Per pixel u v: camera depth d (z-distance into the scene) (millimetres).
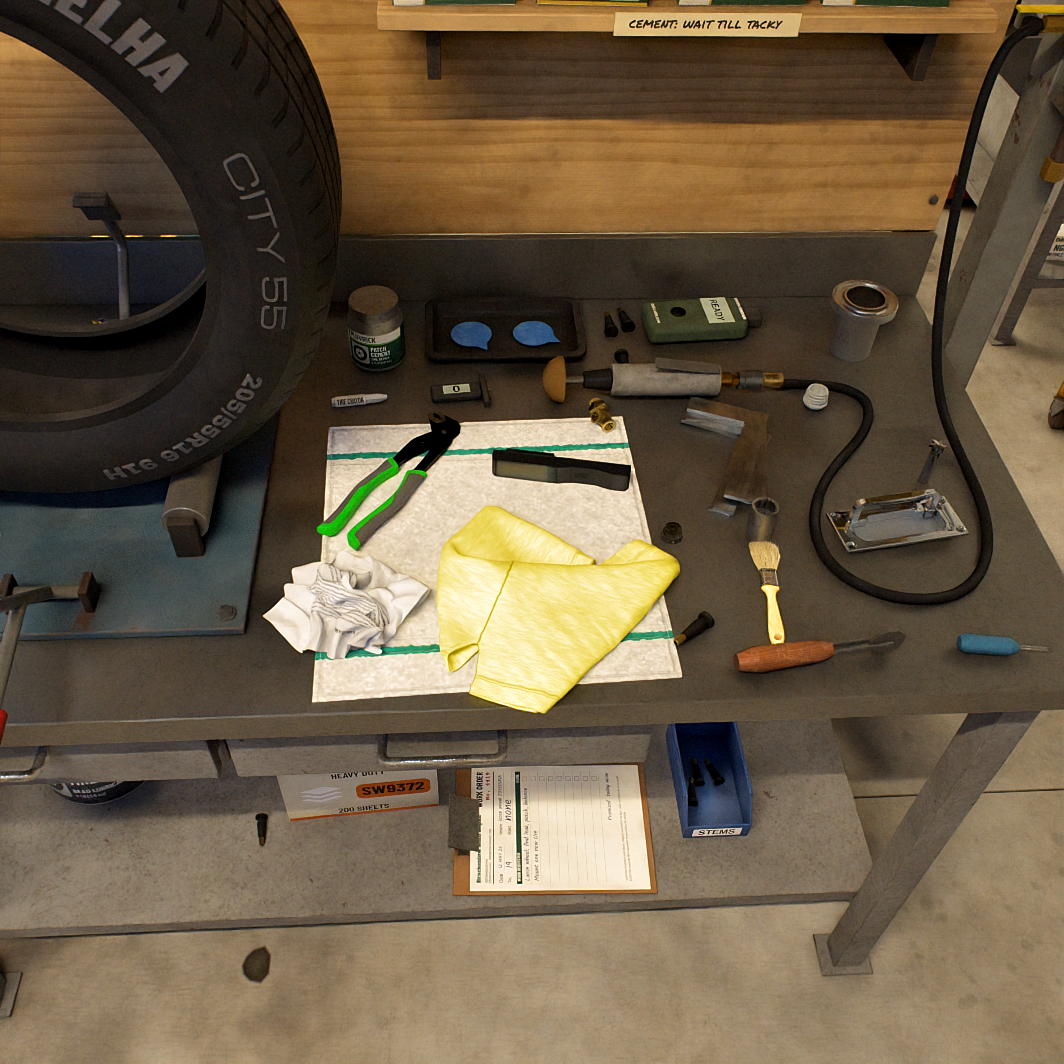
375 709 1024
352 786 1618
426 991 1695
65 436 1068
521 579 1082
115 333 1164
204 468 1146
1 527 1156
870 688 1058
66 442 1068
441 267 1448
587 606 1088
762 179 1391
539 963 1730
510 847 1650
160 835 1651
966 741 1253
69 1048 1622
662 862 1645
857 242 1457
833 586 1148
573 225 1425
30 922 1553
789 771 1761
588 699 1039
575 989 1704
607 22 1103
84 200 1219
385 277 1455
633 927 1776
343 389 1351
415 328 1443
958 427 1335
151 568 1122
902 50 1211
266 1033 1645
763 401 1358
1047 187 1346
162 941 1737
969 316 1491
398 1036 1647
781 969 1735
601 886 1611
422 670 1055
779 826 1692
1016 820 1932
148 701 1023
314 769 1161
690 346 1433
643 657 1074
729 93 1301
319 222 917
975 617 1124
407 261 1438
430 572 1143
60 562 1124
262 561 1149
